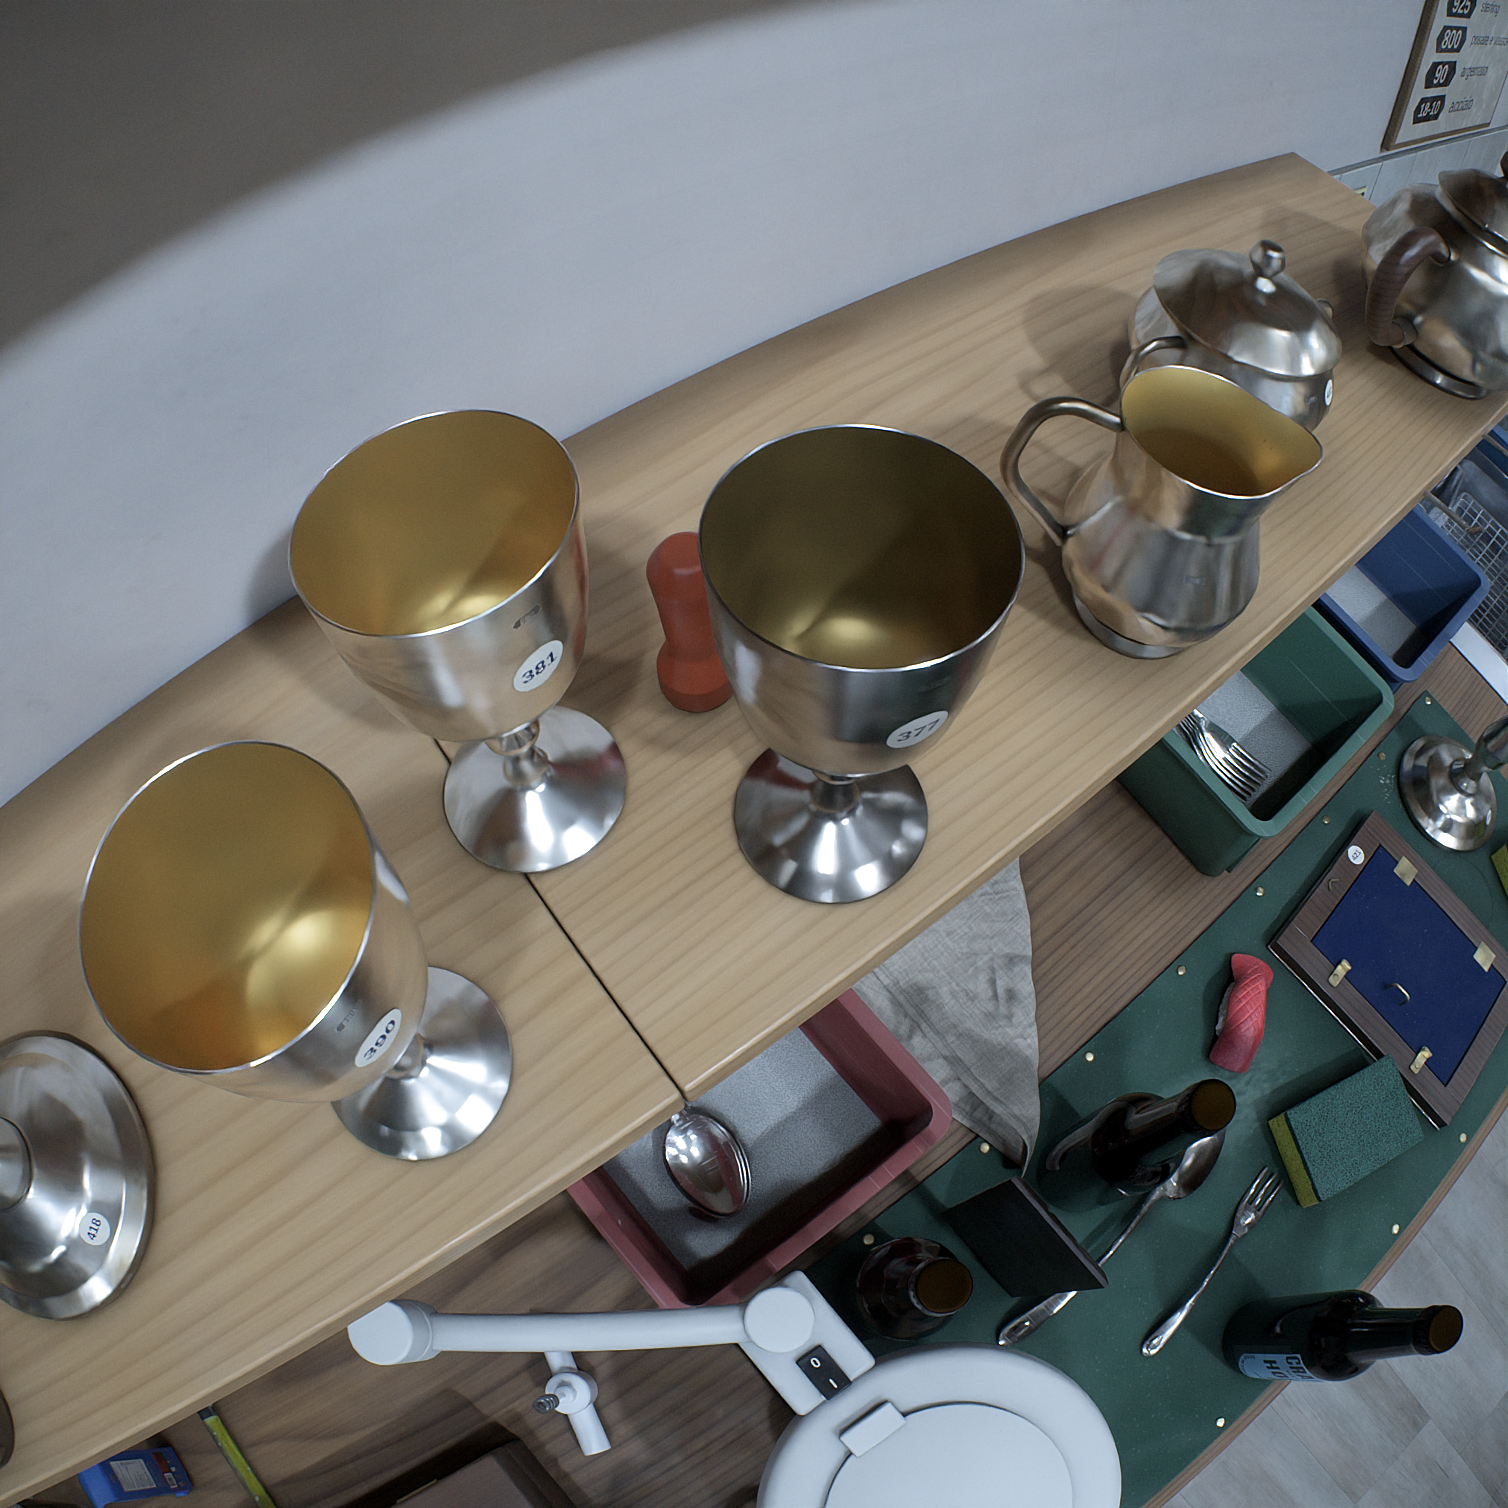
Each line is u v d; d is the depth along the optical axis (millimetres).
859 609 301
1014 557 237
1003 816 357
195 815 223
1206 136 549
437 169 305
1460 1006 630
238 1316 276
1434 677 787
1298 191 582
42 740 365
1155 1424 527
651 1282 500
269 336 314
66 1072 298
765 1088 641
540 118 313
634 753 371
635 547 415
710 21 315
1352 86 592
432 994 322
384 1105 303
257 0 212
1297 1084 629
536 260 364
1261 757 745
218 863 238
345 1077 211
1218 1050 631
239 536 371
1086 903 701
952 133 435
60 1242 261
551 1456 533
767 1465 401
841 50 359
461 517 289
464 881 349
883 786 353
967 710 377
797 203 420
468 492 282
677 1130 612
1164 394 335
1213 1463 1165
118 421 295
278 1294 281
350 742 376
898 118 409
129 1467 445
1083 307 493
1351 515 427
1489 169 893
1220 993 663
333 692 386
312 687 388
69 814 363
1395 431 458
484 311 369
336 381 349
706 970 334
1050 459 438
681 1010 328
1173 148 541
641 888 347
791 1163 619
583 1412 531
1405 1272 1274
